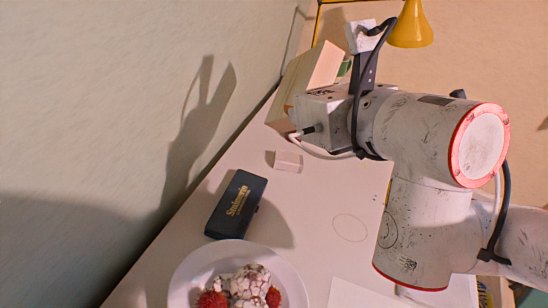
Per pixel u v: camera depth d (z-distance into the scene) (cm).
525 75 128.9
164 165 69.4
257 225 79.4
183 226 74.9
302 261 75.0
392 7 131.2
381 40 41.7
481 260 39.3
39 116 36.4
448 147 34.8
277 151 95.5
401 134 39.6
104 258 60.9
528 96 131.8
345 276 74.6
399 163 39.9
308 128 48.3
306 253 76.7
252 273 61.1
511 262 38.4
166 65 55.9
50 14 33.1
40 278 46.7
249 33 86.2
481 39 127.6
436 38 131.7
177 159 74.2
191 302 61.1
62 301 53.7
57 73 36.5
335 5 136.6
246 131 103.8
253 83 106.2
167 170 71.6
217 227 73.5
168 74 57.5
